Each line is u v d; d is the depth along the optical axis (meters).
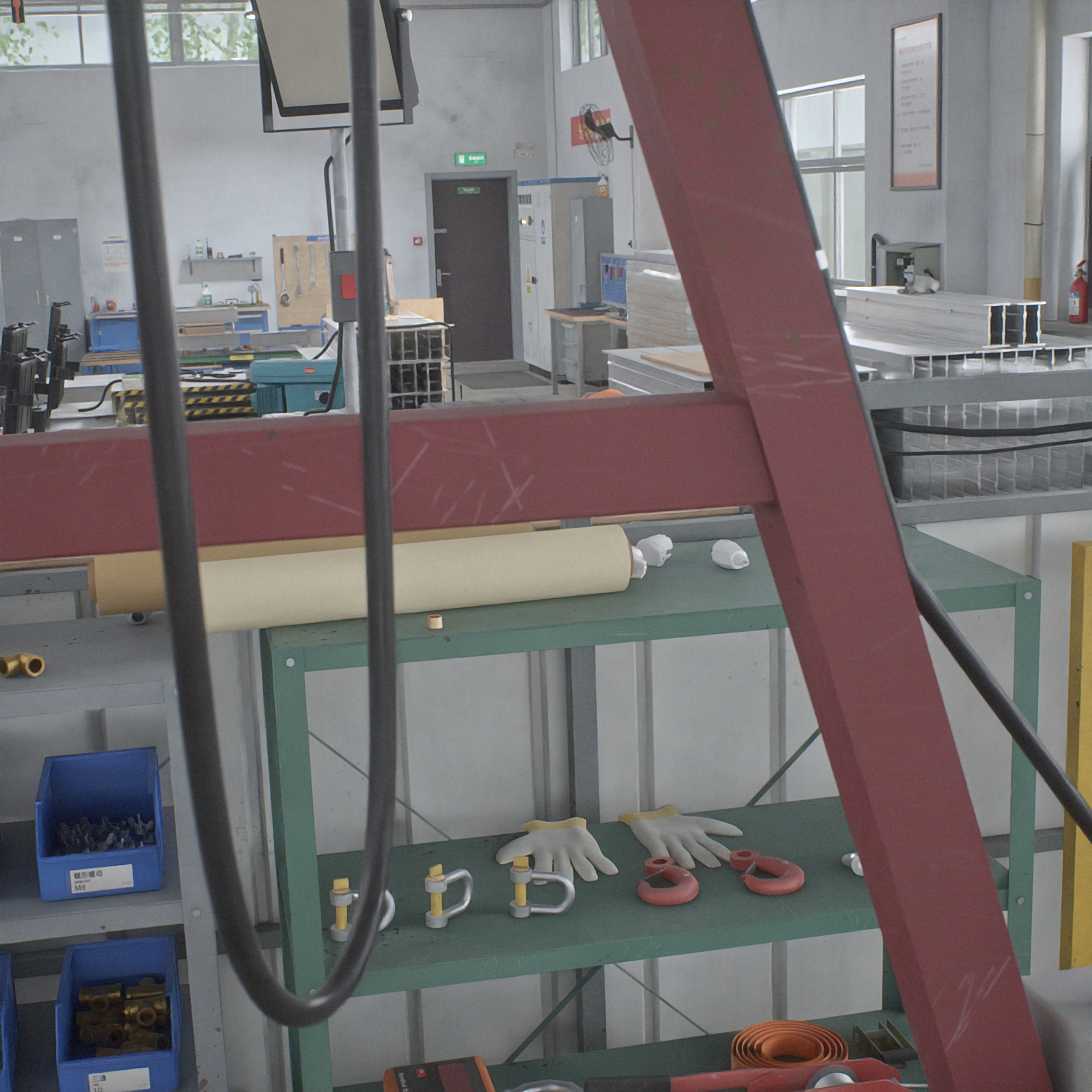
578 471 0.918
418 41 18.453
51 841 2.284
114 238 18.155
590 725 2.645
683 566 2.379
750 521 2.647
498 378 17.520
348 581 2.110
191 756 0.641
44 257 17.675
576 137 17.577
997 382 2.685
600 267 15.990
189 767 0.643
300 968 2.093
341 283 2.384
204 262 18.406
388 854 0.807
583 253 15.968
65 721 2.508
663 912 2.262
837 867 2.391
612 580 2.214
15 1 13.469
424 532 2.278
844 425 0.941
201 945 2.123
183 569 0.621
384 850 0.806
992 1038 1.038
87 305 18.226
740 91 0.893
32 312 17.753
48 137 17.819
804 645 1.002
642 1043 2.816
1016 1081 1.048
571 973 2.763
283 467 0.883
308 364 9.334
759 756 2.763
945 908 1.013
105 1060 2.159
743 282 0.913
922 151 9.036
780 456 0.936
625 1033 2.805
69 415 10.982
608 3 0.905
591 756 2.655
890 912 1.036
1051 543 2.805
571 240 16.403
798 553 0.949
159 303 0.598
